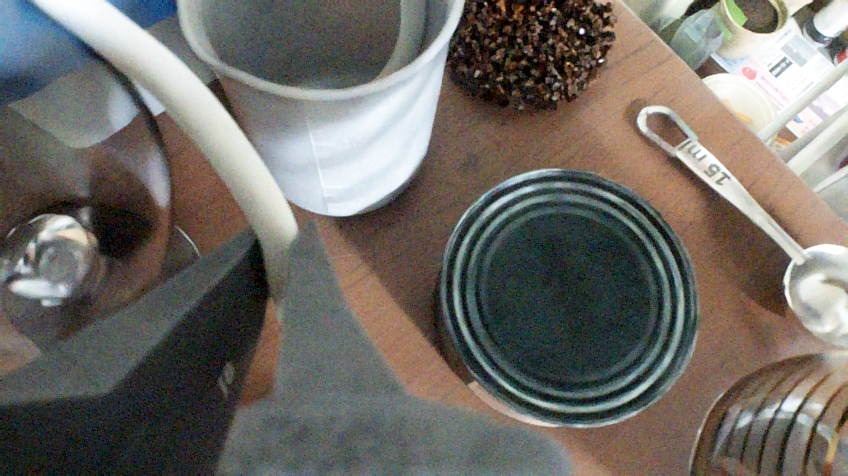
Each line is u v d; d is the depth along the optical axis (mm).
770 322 233
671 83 262
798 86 1272
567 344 196
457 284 199
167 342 86
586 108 256
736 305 235
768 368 187
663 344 197
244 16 192
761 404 170
